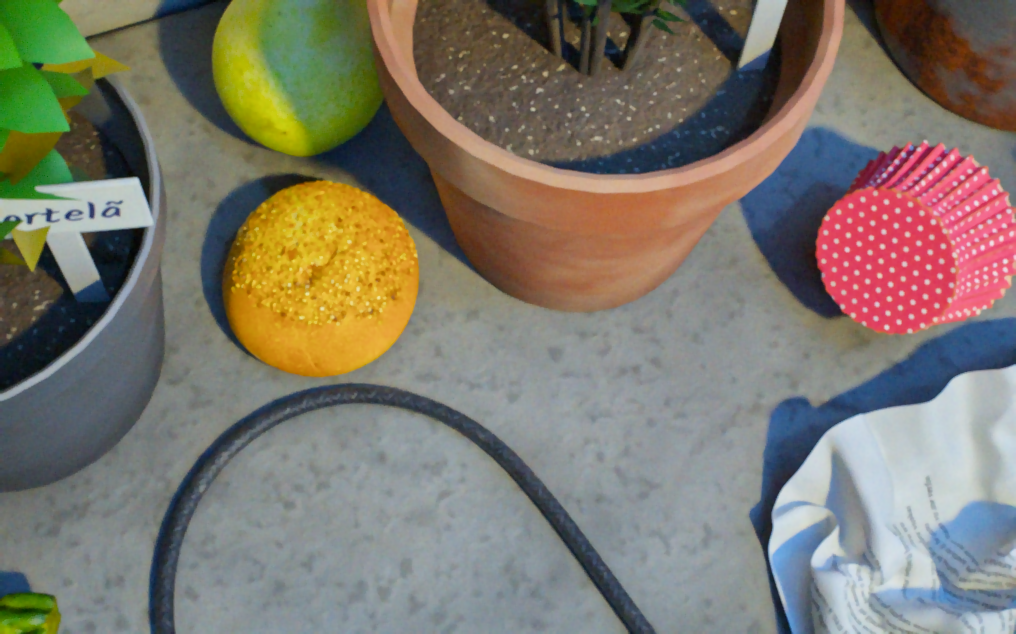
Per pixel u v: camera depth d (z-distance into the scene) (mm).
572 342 595
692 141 504
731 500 570
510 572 557
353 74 580
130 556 555
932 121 641
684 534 565
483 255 574
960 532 566
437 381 587
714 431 581
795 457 578
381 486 569
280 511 564
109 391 520
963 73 618
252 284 567
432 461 573
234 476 569
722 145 505
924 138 637
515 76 512
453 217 569
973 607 543
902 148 580
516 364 590
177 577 553
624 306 602
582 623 550
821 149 634
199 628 545
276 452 573
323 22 564
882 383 591
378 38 482
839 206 563
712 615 552
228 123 631
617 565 559
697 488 572
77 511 562
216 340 591
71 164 472
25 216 448
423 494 568
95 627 545
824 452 554
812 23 509
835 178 628
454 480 571
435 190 621
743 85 514
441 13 523
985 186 556
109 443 562
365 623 548
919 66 636
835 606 526
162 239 493
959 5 593
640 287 582
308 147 597
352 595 552
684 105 509
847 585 532
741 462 577
